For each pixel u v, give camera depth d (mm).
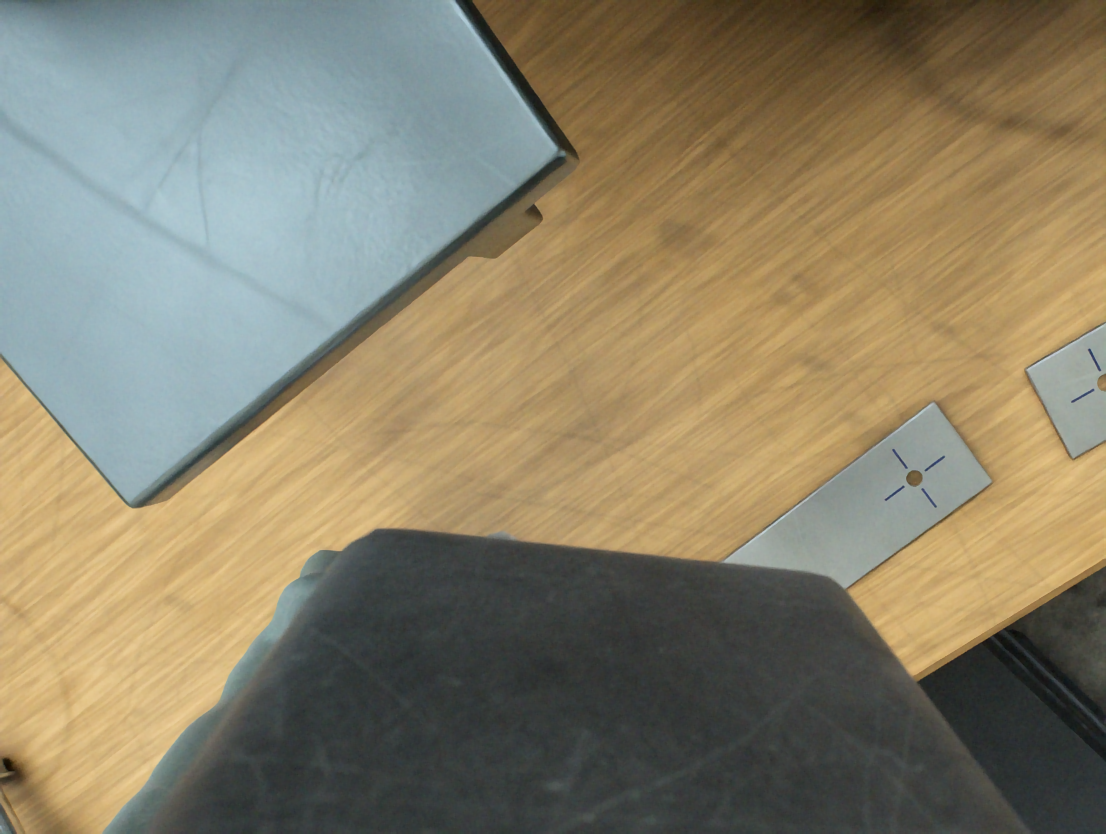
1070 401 211
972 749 945
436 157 76
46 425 230
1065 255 205
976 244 205
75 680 247
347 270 79
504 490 227
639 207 208
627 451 222
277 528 233
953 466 216
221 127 76
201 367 82
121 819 77
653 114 203
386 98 75
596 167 206
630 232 209
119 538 236
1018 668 921
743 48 198
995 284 207
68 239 80
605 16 198
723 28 198
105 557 238
